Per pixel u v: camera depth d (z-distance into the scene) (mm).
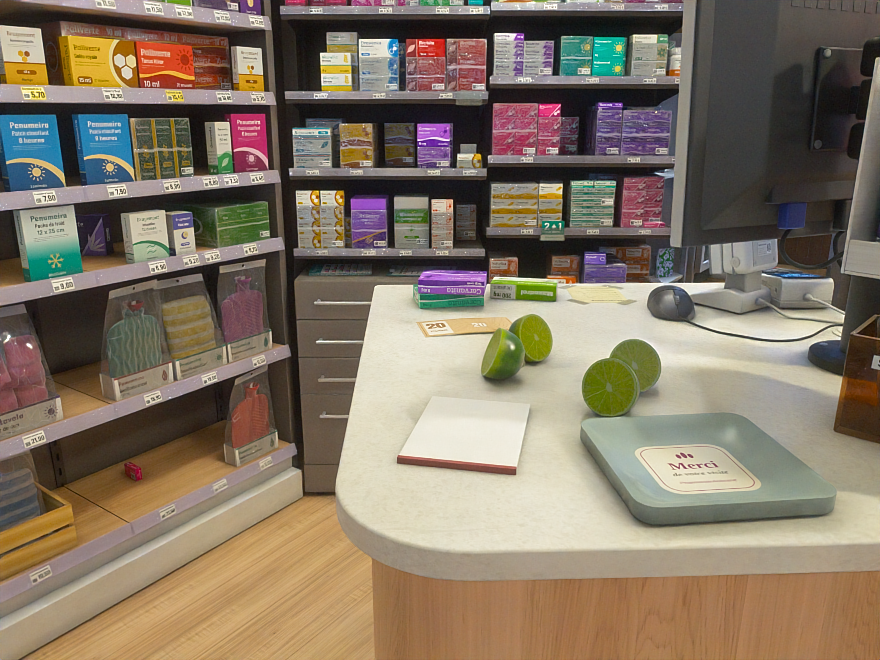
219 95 1991
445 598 633
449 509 534
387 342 923
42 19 1865
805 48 803
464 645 641
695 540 495
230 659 1779
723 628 642
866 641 652
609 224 2305
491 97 2527
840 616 643
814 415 700
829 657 656
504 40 2150
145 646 1821
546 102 2530
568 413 705
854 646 653
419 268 2472
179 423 2536
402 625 671
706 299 1089
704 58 793
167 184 1906
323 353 2377
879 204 618
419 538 497
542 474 586
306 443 2473
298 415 2921
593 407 692
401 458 602
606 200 2285
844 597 637
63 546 1869
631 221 2301
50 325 2099
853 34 829
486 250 2686
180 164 1951
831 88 824
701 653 649
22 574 1780
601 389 691
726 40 790
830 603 638
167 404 2481
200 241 2145
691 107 805
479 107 2519
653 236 2301
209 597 2008
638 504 512
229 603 1983
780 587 631
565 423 682
